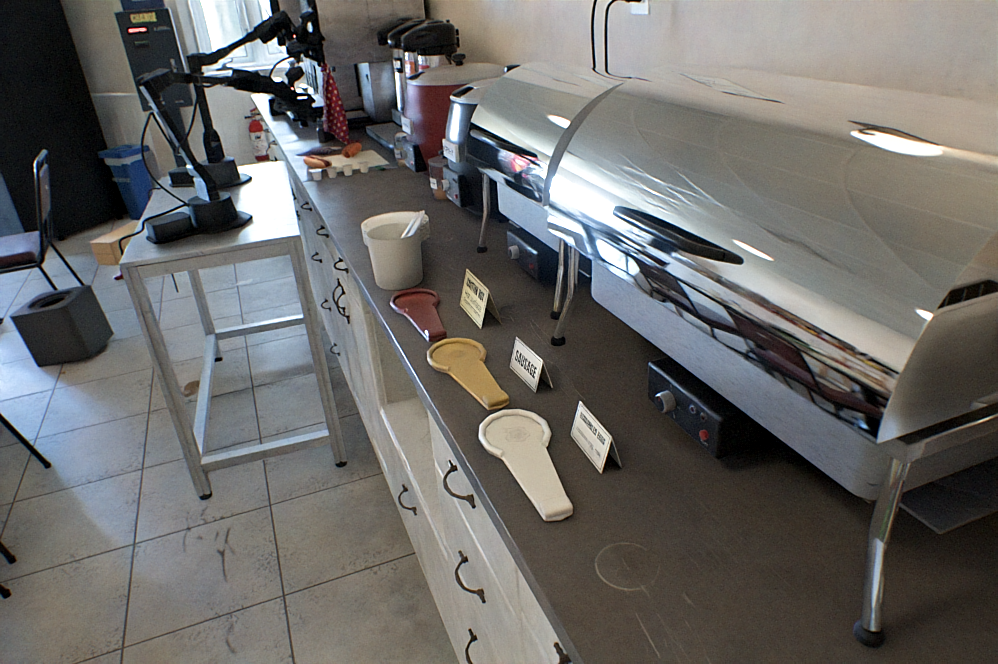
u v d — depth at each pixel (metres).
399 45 2.409
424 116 1.901
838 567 0.673
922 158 0.550
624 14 1.553
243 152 5.384
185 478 2.368
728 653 0.598
